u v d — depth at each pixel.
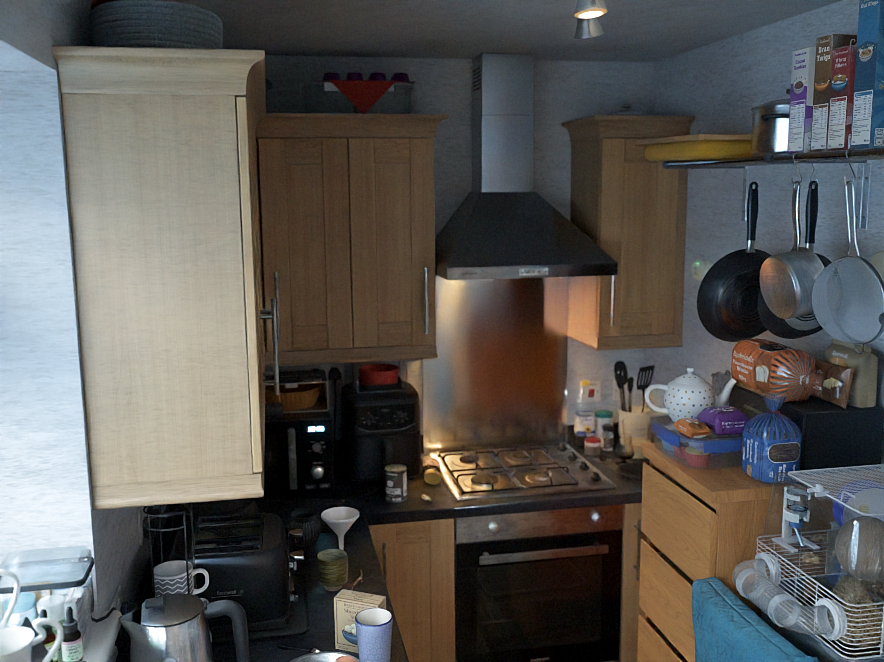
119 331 1.602
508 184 3.183
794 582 2.090
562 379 3.518
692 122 3.108
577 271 2.936
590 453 3.389
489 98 3.122
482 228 3.012
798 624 1.879
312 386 3.162
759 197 2.704
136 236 1.582
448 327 3.392
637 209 3.135
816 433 2.126
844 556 1.801
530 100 3.152
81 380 1.596
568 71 3.331
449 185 3.310
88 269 1.575
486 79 3.110
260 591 2.023
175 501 1.667
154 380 1.628
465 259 2.886
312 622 2.105
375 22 2.522
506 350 3.452
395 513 2.818
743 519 2.080
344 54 3.115
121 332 1.603
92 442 1.624
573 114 3.361
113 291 1.590
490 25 2.586
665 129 3.106
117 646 1.746
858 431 2.149
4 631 1.297
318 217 2.919
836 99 1.945
